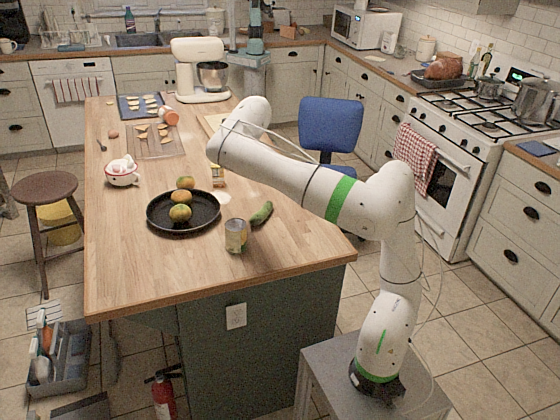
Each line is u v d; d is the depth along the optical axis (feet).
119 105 8.136
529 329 7.899
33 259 8.896
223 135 3.628
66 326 7.205
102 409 6.299
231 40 11.483
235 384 5.618
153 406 6.385
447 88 9.835
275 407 6.327
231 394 5.717
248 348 5.279
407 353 4.563
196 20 13.488
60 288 8.256
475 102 8.962
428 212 9.433
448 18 11.016
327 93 13.907
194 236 5.019
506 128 8.209
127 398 6.472
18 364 6.871
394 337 3.748
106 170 5.713
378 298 4.207
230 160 3.587
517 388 6.886
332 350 4.555
